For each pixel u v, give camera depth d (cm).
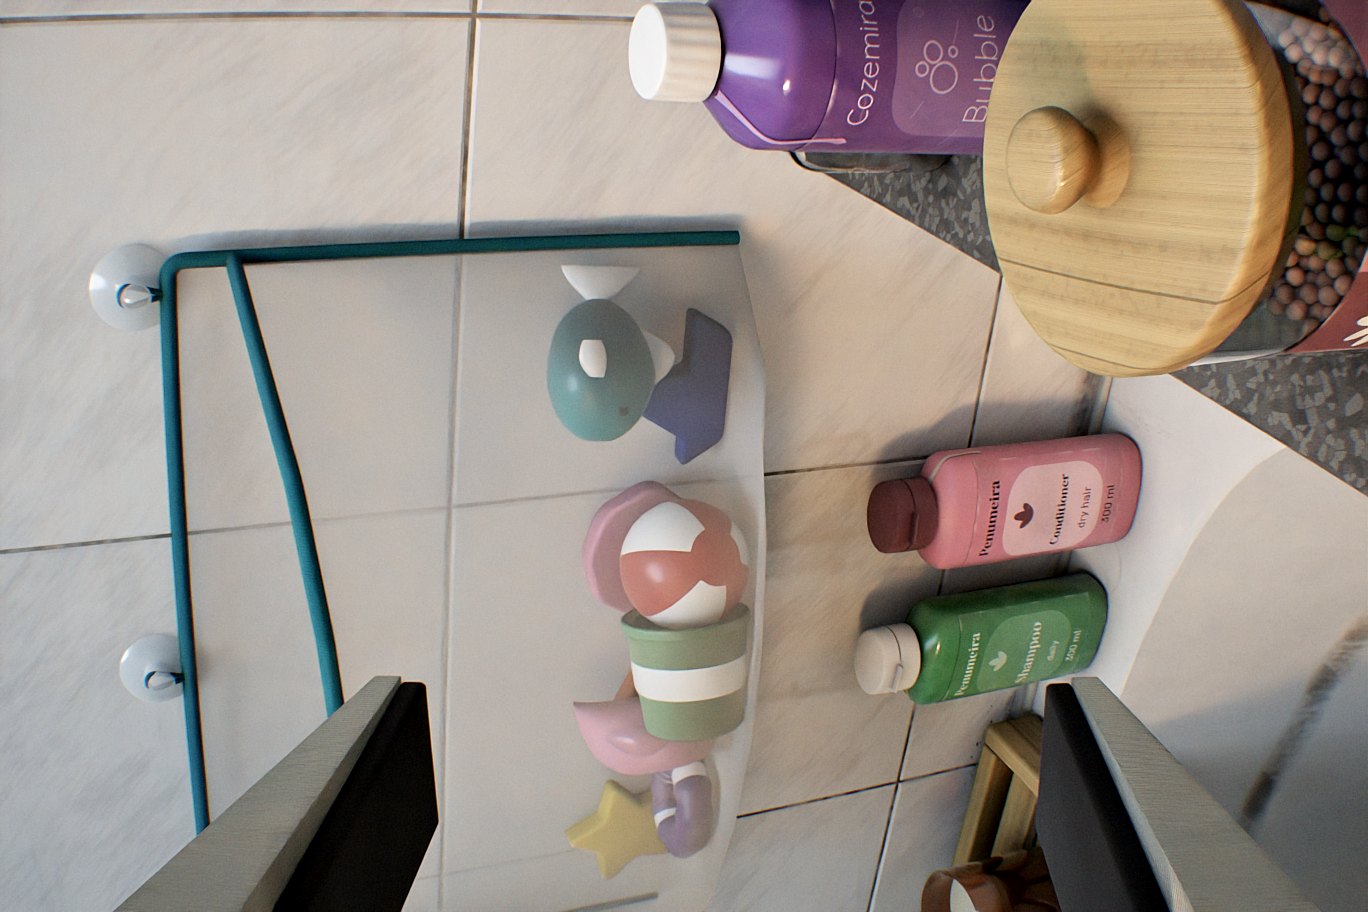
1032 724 98.2
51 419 64.3
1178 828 8.1
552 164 69.4
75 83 58.5
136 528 68.4
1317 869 111.0
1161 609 88.4
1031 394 88.6
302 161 64.2
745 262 76.2
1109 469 86.5
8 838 72.4
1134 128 34.8
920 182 65.9
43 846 73.5
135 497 67.7
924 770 99.7
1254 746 99.5
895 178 67.8
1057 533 86.2
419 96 65.2
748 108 46.7
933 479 82.9
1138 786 8.7
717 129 72.1
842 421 83.3
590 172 70.4
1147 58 34.2
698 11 46.0
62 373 63.6
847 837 99.4
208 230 63.8
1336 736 101.3
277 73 62.0
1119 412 89.4
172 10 58.9
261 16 60.8
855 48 46.0
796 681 90.7
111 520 67.6
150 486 67.8
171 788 75.4
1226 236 32.5
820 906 101.6
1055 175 34.5
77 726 71.4
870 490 86.5
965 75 47.9
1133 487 87.7
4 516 65.2
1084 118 36.5
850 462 84.9
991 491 82.9
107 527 67.7
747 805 93.8
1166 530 86.3
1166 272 34.5
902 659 86.2
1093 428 91.2
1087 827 9.0
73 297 62.4
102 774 73.2
